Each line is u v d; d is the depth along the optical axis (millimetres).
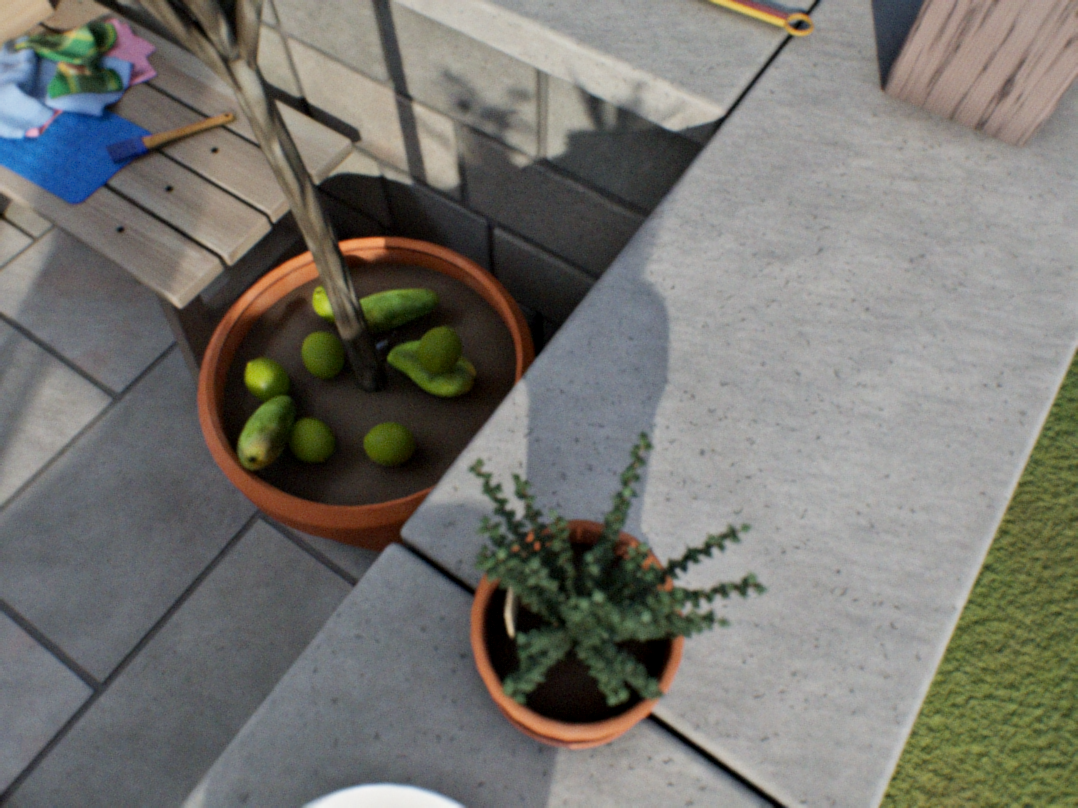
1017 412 660
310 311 1229
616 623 363
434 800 454
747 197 771
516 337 1143
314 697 558
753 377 677
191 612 1382
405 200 1426
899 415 659
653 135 945
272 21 1230
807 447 646
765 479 633
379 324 1161
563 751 541
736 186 777
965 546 606
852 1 904
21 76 1291
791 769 535
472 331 1210
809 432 652
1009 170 784
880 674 563
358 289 1248
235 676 1332
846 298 714
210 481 1496
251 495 1043
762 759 538
